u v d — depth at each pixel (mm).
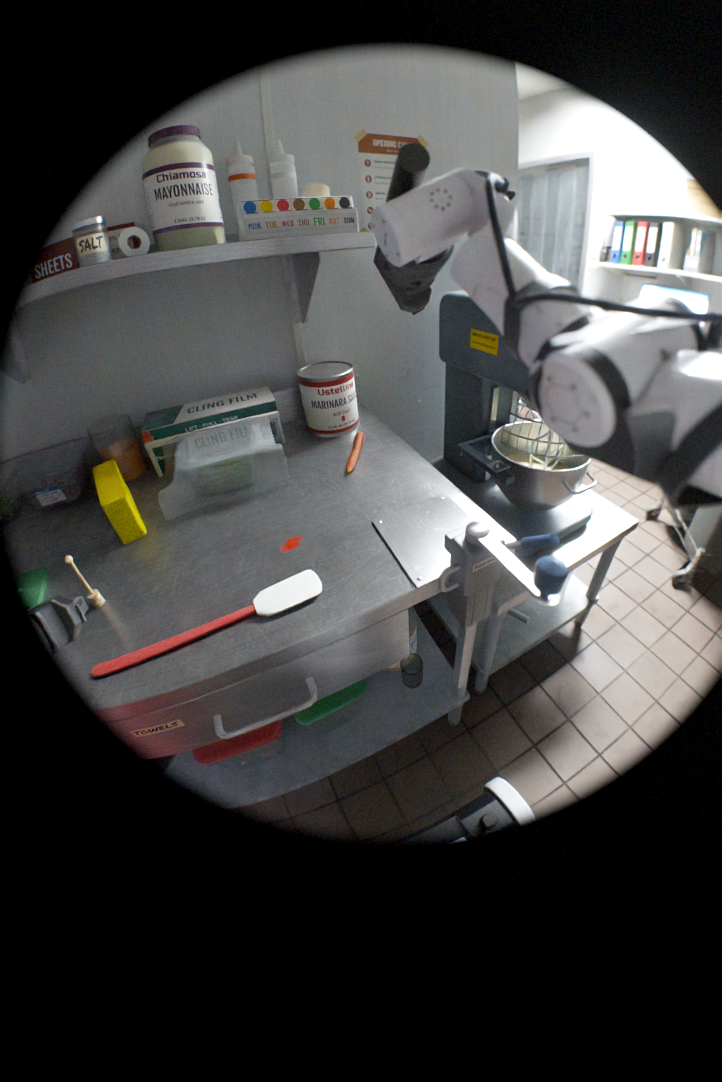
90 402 853
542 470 863
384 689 991
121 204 701
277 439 971
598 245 2626
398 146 919
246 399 931
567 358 227
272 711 521
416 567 567
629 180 2209
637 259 2149
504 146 1049
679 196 1933
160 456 844
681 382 200
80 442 846
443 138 960
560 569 358
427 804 882
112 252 627
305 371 972
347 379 939
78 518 714
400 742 1051
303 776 788
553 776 909
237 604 524
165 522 699
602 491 2123
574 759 944
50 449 814
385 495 744
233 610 514
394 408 1309
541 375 254
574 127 2397
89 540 652
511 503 1096
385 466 843
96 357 818
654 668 1163
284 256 926
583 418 238
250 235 645
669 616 1343
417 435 1417
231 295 911
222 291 896
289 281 960
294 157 826
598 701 1098
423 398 1350
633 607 1409
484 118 979
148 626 486
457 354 1029
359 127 855
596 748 960
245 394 965
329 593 538
